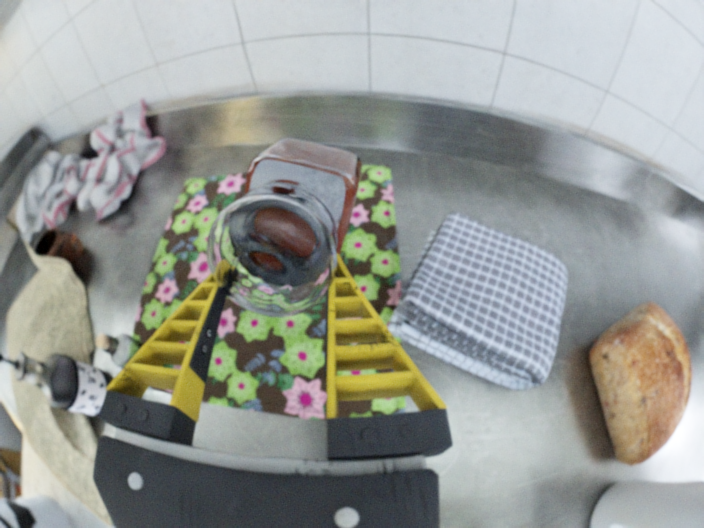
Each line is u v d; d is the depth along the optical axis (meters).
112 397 0.073
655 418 0.144
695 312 0.254
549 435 0.229
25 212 0.423
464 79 0.360
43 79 0.344
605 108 0.300
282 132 0.471
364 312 0.114
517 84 0.337
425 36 0.315
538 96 0.340
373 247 0.367
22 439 0.754
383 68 0.375
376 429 0.071
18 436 0.730
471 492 0.212
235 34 0.340
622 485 0.148
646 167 0.314
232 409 0.273
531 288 0.254
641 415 0.159
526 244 0.281
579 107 0.324
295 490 0.055
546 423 0.238
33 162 0.494
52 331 0.306
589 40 0.222
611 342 0.224
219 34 0.339
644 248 0.338
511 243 0.284
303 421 0.267
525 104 0.362
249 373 0.293
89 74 0.372
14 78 0.300
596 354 0.241
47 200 0.429
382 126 0.430
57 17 0.215
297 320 0.324
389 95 0.385
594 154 0.349
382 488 0.055
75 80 0.377
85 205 0.434
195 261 0.372
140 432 0.068
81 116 0.479
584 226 0.369
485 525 0.187
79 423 0.232
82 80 0.382
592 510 0.158
